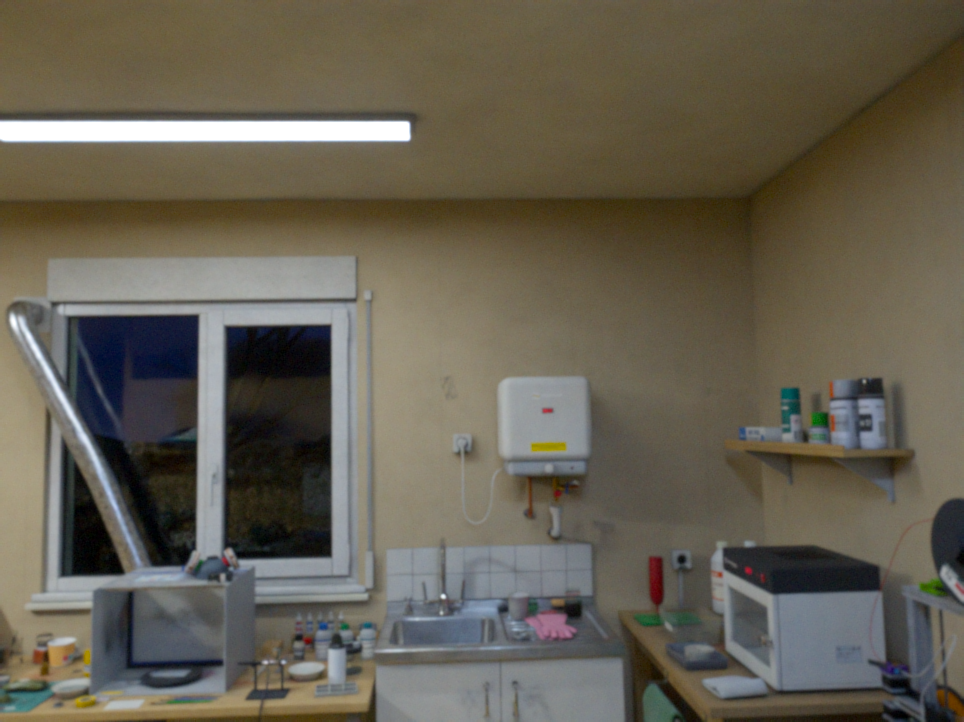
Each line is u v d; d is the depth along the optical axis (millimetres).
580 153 2676
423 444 3107
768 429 2727
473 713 2513
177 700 2420
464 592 3057
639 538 3115
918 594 1634
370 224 3171
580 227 3211
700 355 3189
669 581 3106
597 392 3156
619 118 2376
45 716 2332
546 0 1709
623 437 3146
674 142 2588
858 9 1770
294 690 2498
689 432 3160
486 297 3168
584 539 3105
